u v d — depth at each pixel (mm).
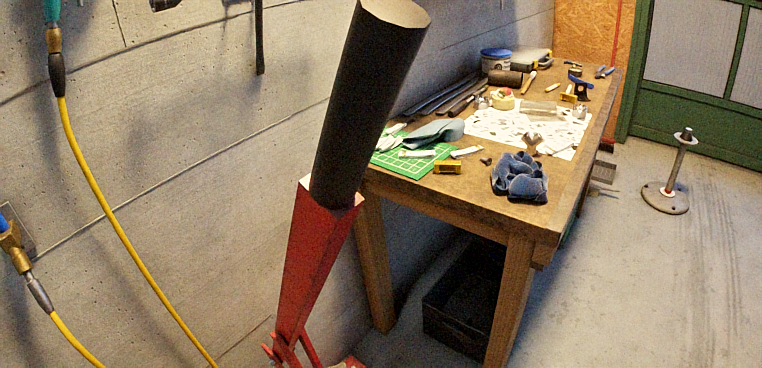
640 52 2057
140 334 597
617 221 1738
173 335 664
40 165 399
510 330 827
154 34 498
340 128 178
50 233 428
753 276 1198
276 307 910
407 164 835
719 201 1714
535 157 812
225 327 781
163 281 624
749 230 1452
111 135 487
